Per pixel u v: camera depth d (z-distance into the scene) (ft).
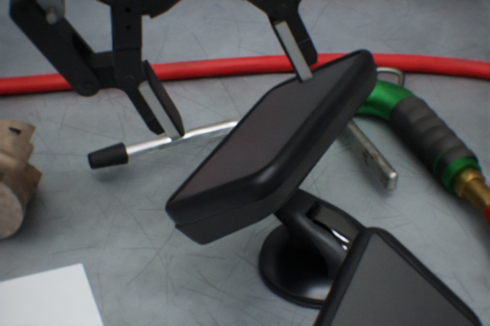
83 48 1.629
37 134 2.201
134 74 1.598
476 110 2.273
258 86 2.337
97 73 1.605
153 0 1.532
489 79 2.351
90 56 1.627
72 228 1.980
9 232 1.934
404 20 2.555
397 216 2.009
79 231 1.974
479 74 2.345
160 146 2.104
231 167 1.696
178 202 1.691
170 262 1.912
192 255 1.926
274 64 2.352
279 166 1.580
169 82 2.347
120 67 1.587
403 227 1.986
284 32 1.601
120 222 1.993
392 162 2.134
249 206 1.605
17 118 2.244
